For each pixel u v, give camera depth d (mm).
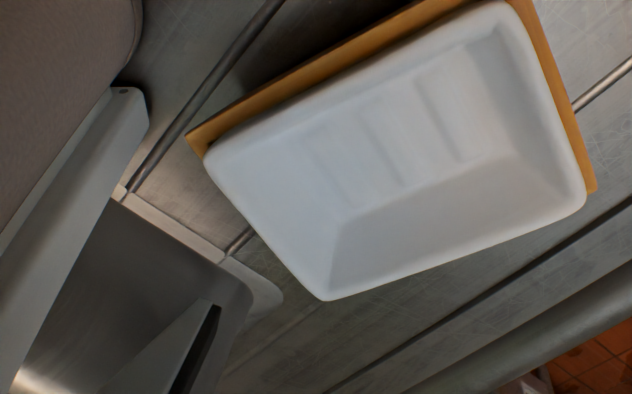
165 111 235
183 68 222
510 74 167
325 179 223
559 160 178
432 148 210
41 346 210
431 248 211
